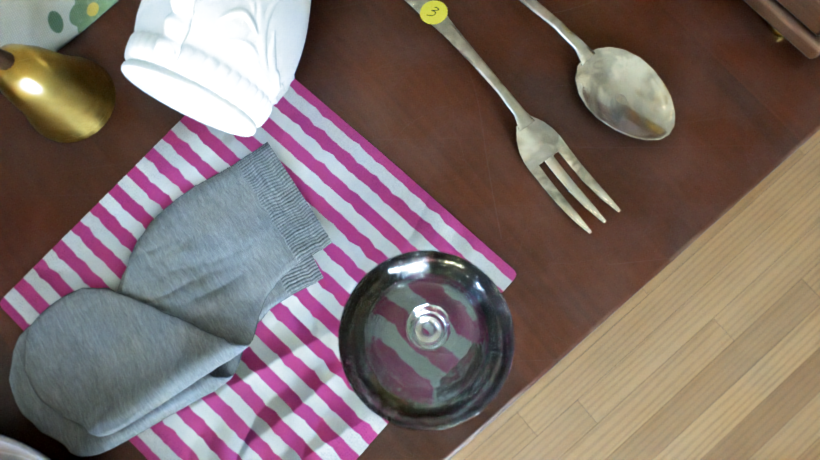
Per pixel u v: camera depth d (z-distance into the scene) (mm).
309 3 338
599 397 1057
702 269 1092
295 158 367
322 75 377
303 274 351
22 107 340
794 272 1086
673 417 1048
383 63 377
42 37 386
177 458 337
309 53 380
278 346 347
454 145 366
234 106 304
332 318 349
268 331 348
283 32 312
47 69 332
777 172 1121
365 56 379
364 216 359
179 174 367
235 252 353
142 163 369
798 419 1041
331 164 366
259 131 371
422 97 372
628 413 1051
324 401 340
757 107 365
